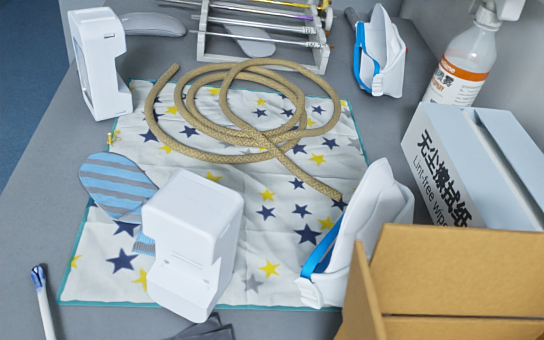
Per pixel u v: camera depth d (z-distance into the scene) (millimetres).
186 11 785
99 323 350
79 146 492
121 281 379
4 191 430
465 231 250
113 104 519
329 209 483
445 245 254
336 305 364
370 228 338
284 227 454
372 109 648
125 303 365
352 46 791
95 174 461
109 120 533
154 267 352
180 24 723
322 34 710
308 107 623
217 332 355
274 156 515
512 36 613
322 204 487
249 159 508
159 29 685
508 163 516
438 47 813
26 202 424
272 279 406
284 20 825
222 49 706
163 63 647
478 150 491
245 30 720
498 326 298
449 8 785
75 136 503
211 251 288
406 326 289
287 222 460
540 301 292
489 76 657
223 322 368
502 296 285
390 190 362
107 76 492
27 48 2039
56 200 432
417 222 492
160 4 789
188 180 311
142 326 354
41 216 416
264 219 457
